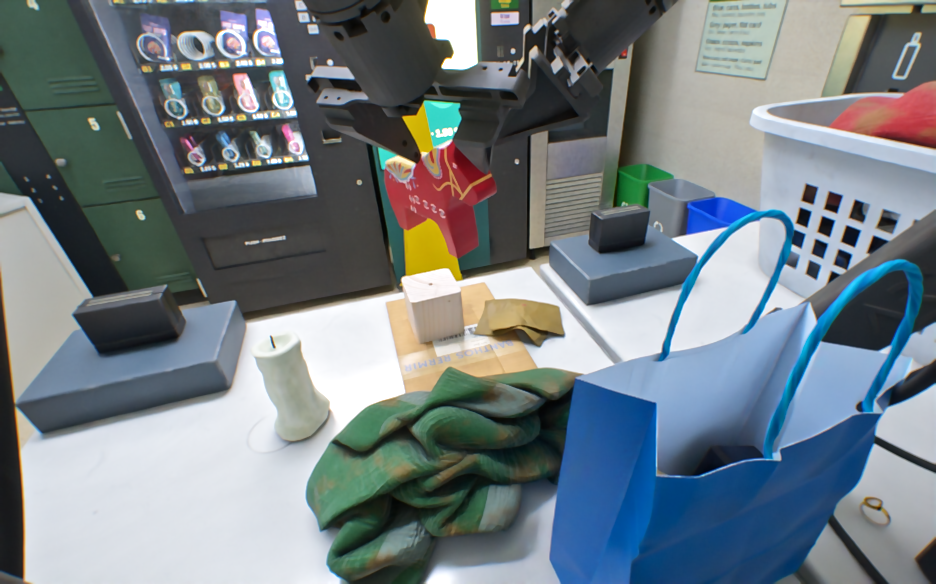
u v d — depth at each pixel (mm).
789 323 288
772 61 1790
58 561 368
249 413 501
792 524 270
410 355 572
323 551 367
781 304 646
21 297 1739
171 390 509
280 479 427
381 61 248
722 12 1965
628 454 239
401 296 703
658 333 599
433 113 1986
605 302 667
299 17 1653
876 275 154
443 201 392
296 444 462
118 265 2143
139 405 506
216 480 428
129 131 1667
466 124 286
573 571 321
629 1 303
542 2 1937
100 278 2149
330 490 367
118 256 2099
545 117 347
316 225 2093
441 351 577
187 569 358
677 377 263
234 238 2002
